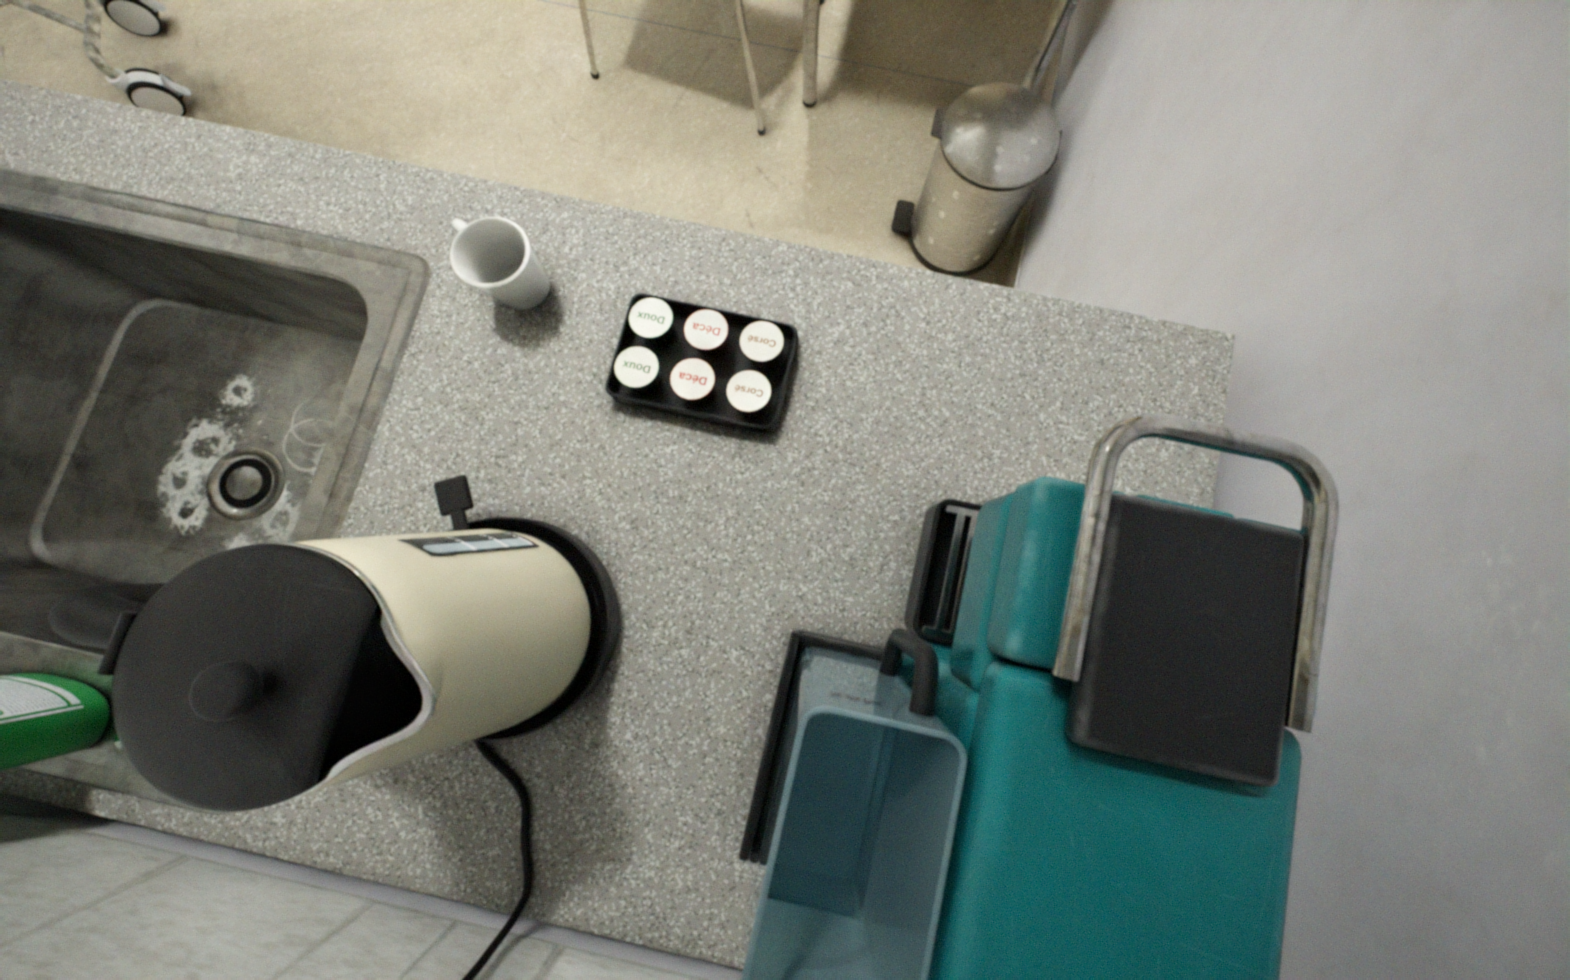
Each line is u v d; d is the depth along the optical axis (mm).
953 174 1152
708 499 468
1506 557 289
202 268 541
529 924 436
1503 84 345
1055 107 1388
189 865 413
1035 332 491
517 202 505
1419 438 346
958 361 487
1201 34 738
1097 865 212
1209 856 213
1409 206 388
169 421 647
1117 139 941
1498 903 262
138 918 359
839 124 1535
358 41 1560
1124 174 880
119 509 633
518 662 329
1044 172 1129
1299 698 208
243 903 389
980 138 1104
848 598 457
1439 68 390
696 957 419
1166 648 210
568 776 436
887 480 471
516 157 1513
